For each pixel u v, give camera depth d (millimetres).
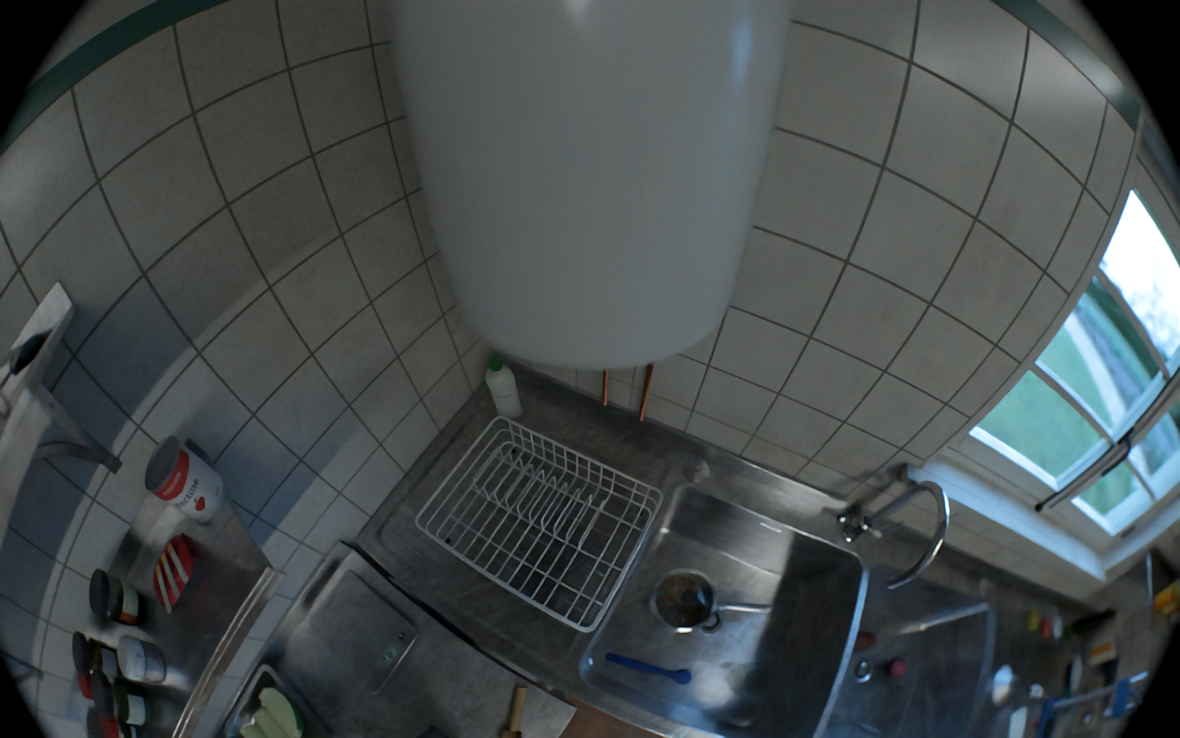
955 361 380
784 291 497
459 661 602
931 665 598
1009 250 227
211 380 358
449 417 975
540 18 118
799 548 804
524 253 243
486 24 122
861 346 478
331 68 306
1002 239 228
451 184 223
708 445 849
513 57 137
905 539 682
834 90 257
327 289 508
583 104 157
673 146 181
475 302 314
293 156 343
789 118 315
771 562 923
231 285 345
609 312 278
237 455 429
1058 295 191
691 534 1031
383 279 610
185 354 306
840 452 651
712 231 243
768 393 657
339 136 391
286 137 316
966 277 298
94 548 156
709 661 815
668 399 823
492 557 732
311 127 341
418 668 584
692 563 1005
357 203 486
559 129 170
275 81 247
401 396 776
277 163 327
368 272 572
